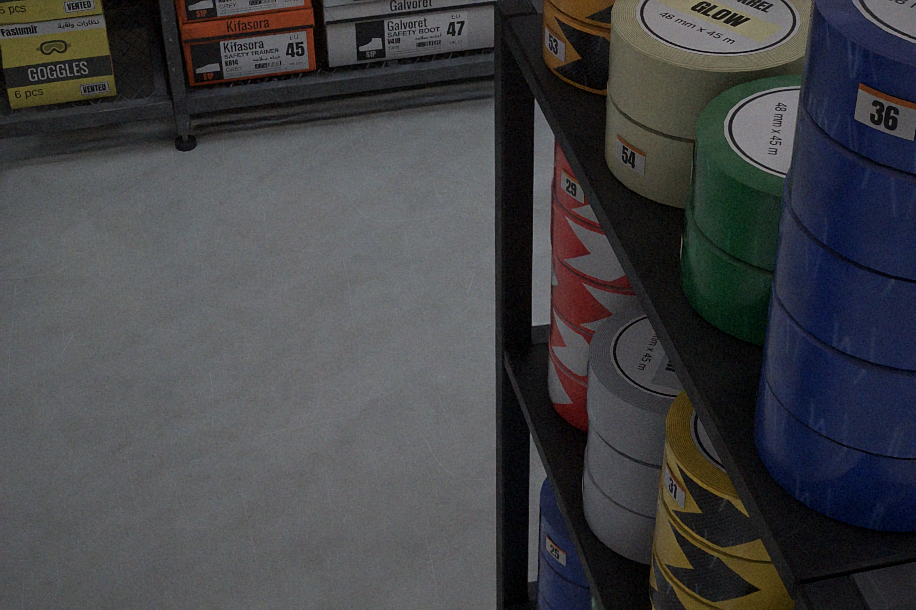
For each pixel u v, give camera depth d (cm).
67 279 256.4
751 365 83.5
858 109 62.7
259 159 282.7
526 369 129.7
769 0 94.3
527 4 114.8
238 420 229.8
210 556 209.3
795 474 75.0
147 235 265.4
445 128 289.7
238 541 211.3
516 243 125.9
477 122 291.1
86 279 256.3
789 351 71.9
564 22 103.4
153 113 279.8
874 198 63.9
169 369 238.8
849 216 65.3
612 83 94.4
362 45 286.0
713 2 94.2
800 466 74.5
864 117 62.6
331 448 224.9
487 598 203.0
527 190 123.0
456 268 257.0
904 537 73.9
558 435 123.6
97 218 269.5
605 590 111.3
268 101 283.5
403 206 270.8
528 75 108.6
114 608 202.6
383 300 250.9
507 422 137.2
